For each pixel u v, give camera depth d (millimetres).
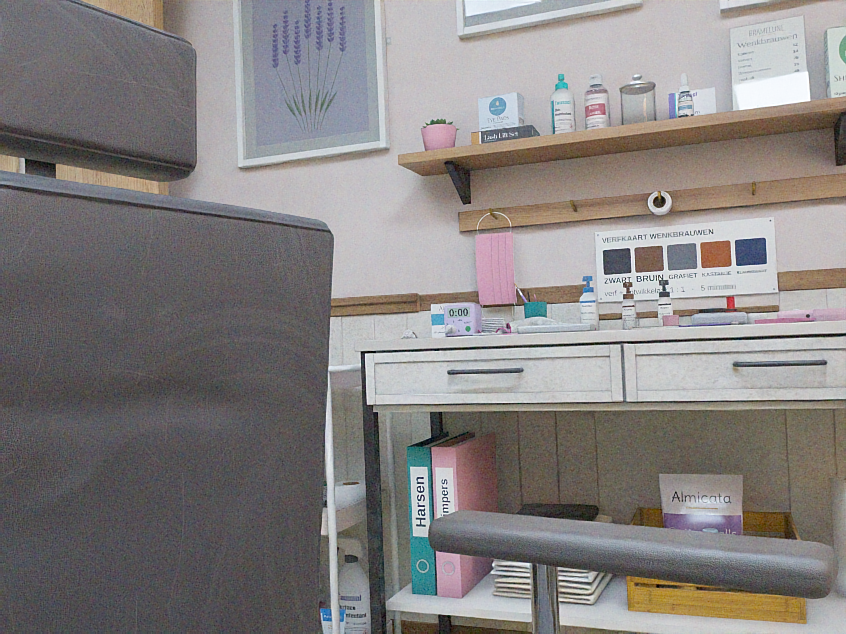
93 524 520
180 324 567
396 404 1697
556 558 638
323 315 699
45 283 482
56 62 543
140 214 539
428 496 1745
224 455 609
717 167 1869
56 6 544
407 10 2154
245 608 632
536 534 651
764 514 1743
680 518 1724
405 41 2155
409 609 1695
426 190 2127
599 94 1872
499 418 2042
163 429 562
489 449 1935
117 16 587
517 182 2039
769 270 1819
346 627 2003
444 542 694
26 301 473
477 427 2062
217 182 2362
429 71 2129
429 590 1741
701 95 1806
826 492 1774
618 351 1502
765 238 1823
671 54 1910
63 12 548
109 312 519
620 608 1609
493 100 1960
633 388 1492
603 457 1948
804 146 1804
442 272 2107
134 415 544
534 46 2029
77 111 557
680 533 621
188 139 637
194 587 589
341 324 2207
